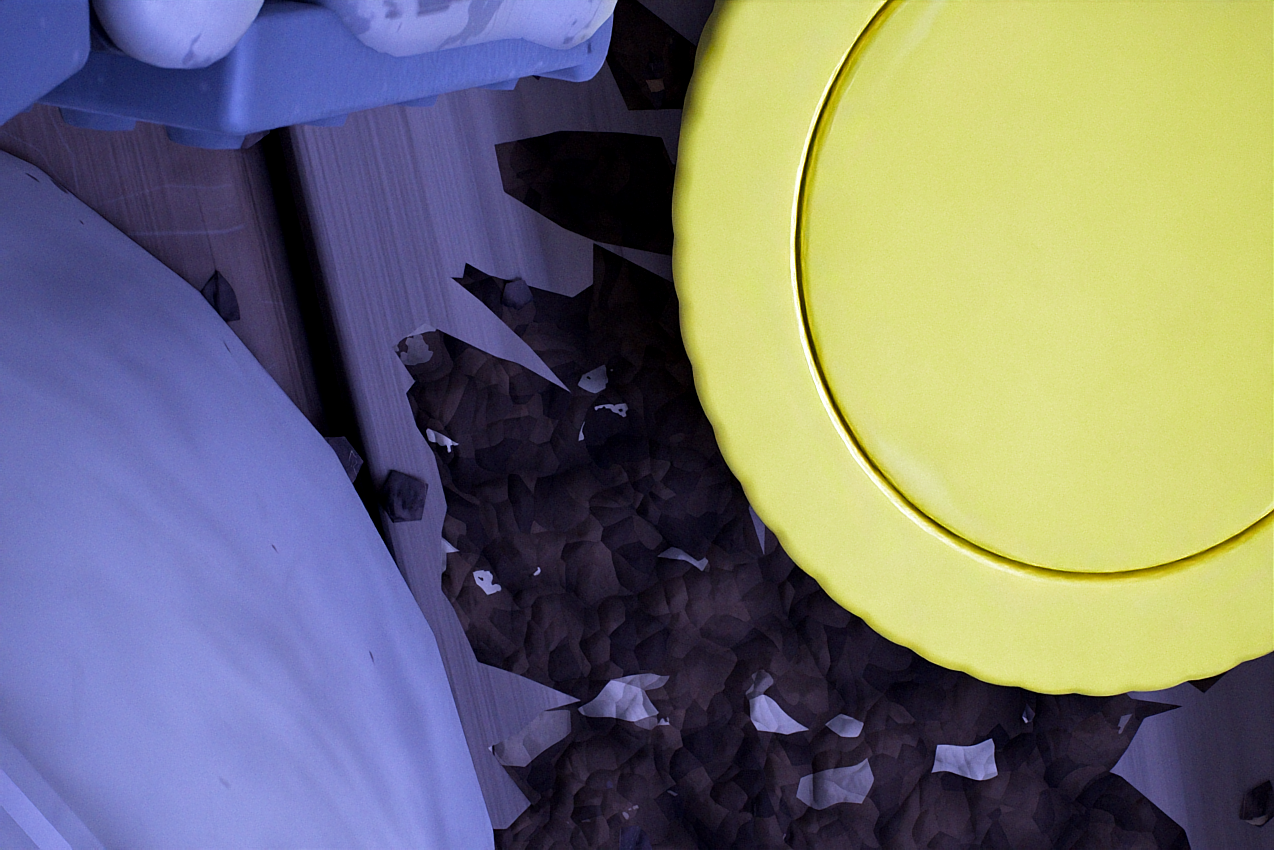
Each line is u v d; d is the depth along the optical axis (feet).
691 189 0.826
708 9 0.908
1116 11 0.801
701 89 0.819
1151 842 0.972
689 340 0.839
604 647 0.962
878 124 0.813
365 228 0.932
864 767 0.964
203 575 0.792
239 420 0.887
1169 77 0.804
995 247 0.819
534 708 0.973
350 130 0.924
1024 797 0.966
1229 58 0.803
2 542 0.714
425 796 0.874
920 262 0.822
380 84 0.385
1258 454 0.833
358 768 0.821
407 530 0.958
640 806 0.973
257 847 0.721
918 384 0.832
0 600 0.691
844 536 0.849
